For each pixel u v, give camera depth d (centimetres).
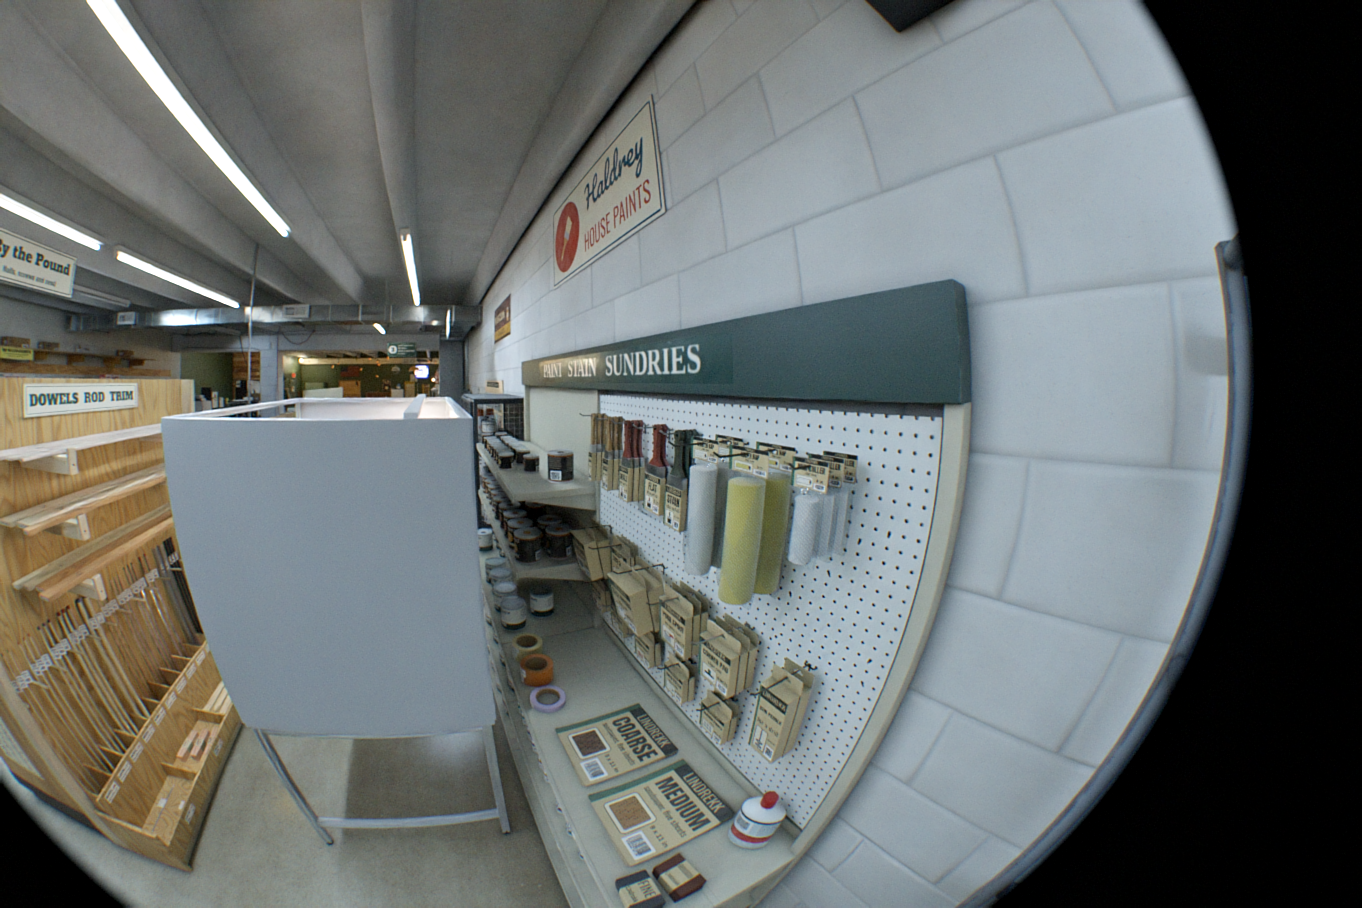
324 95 135.3
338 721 73.6
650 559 108.2
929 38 28.3
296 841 58.9
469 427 90.1
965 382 32.9
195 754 73.2
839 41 43.9
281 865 44.0
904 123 38.1
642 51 97.6
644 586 91.2
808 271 62.1
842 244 54.3
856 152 48.1
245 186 147.1
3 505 40.1
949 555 33.0
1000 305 29.6
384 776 110.6
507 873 66.9
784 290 68.1
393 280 490.4
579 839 47.5
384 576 82.0
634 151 120.8
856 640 42.9
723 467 71.6
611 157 137.9
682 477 84.8
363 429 82.3
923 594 33.8
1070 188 16.9
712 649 64.4
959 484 32.7
